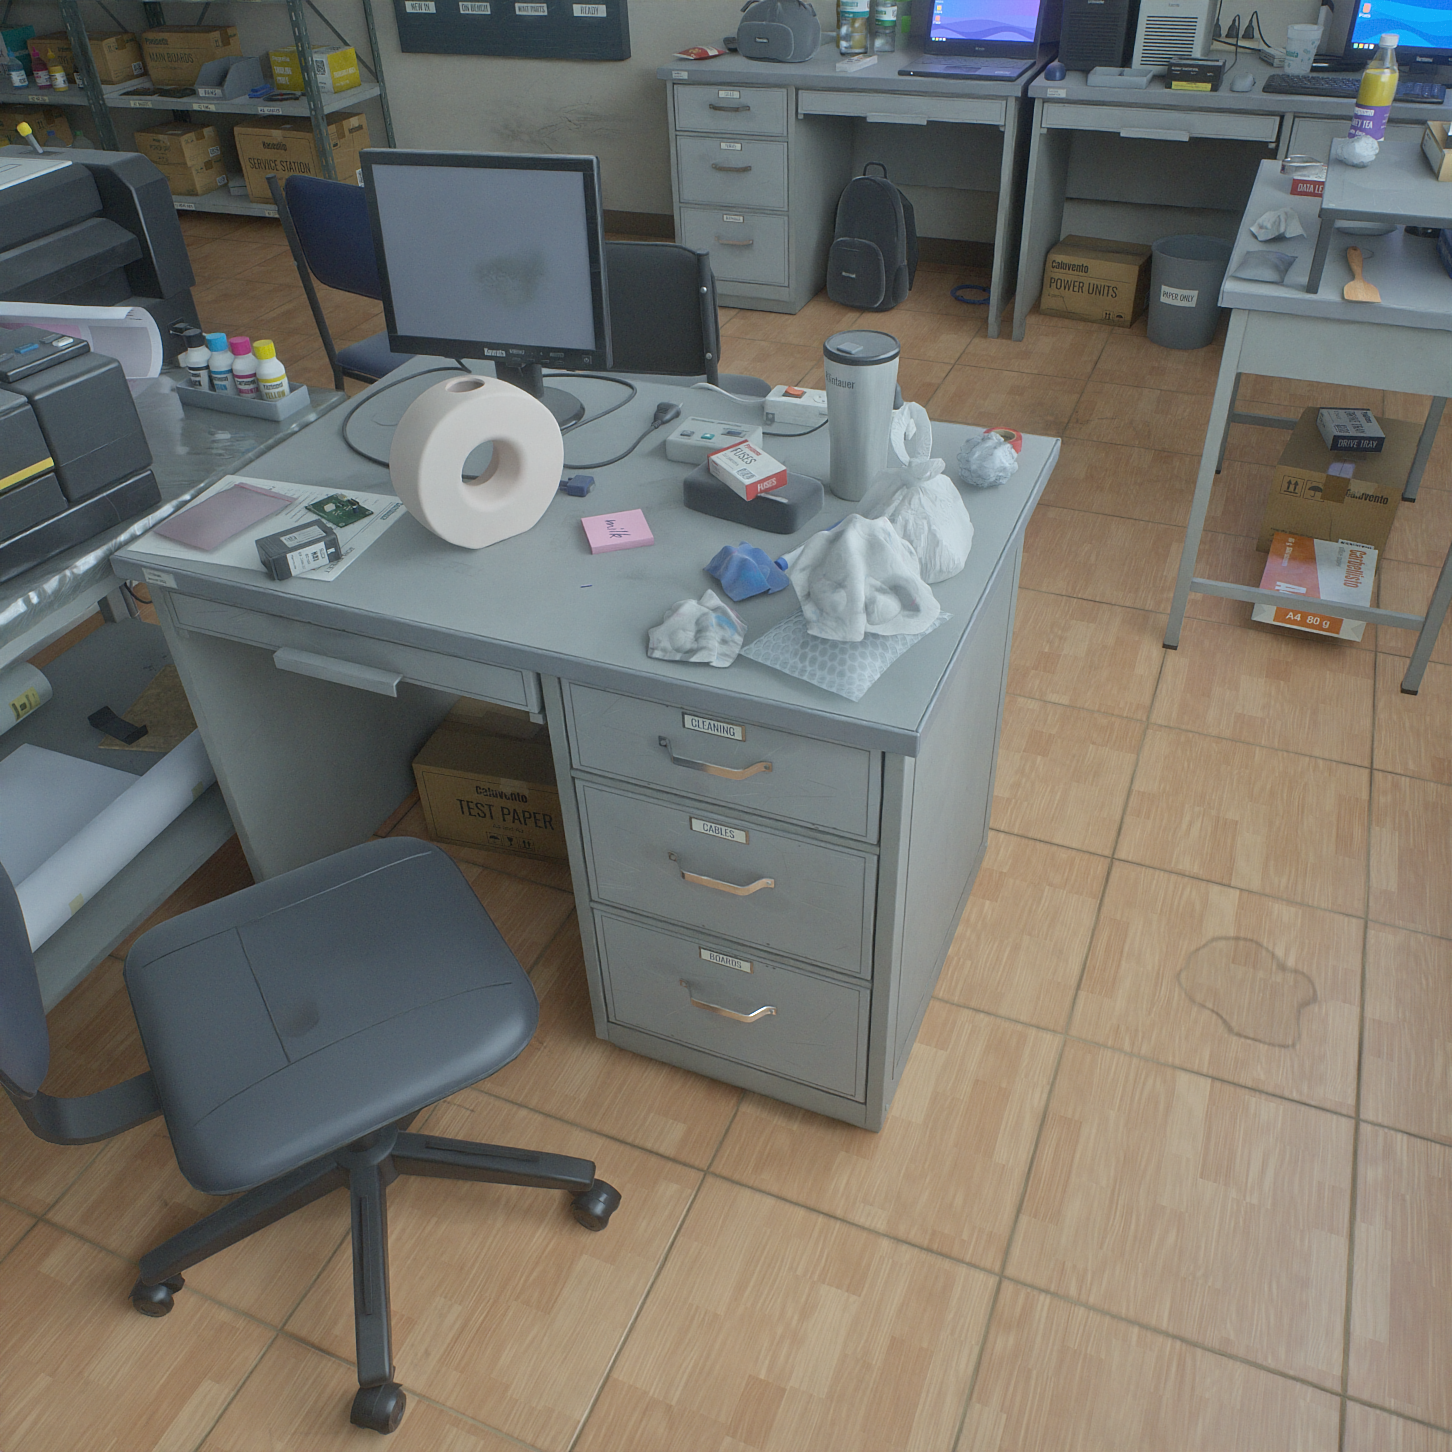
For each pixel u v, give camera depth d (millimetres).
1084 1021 1878
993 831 2210
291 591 1488
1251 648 2615
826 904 1459
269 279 4753
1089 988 1927
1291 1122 1727
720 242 4111
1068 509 3108
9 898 1223
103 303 2479
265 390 1871
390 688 1509
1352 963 1944
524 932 2064
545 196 1635
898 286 4149
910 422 1726
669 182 4821
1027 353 3896
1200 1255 1582
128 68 5294
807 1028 1608
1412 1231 1594
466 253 1710
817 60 3864
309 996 1384
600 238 1647
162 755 2120
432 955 1431
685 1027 1712
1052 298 4101
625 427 1811
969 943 2008
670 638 1341
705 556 1514
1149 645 2637
